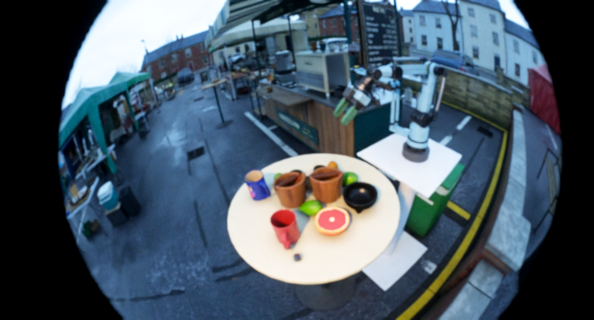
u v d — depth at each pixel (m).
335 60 2.032
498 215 0.656
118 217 1.757
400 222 1.188
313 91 2.460
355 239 0.602
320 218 0.647
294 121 2.890
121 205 1.853
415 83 5.011
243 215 0.740
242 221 0.713
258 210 0.759
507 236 0.508
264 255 0.580
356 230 0.633
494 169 1.958
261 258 0.570
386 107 1.984
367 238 0.597
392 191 0.762
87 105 1.612
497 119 2.996
